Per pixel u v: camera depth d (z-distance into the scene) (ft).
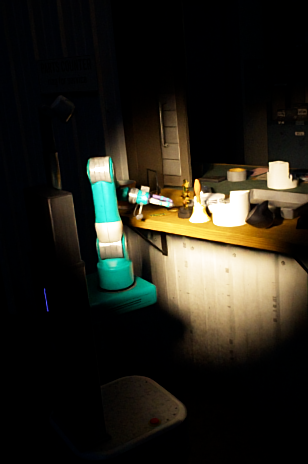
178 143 8.690
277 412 7.967
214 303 8.276
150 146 8.622
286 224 6.525
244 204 6.597
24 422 8.463
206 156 18.256
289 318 7.457
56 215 5.784
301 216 6.490
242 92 16.994
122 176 8.852
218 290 8.168
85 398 6.384
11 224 11.473
